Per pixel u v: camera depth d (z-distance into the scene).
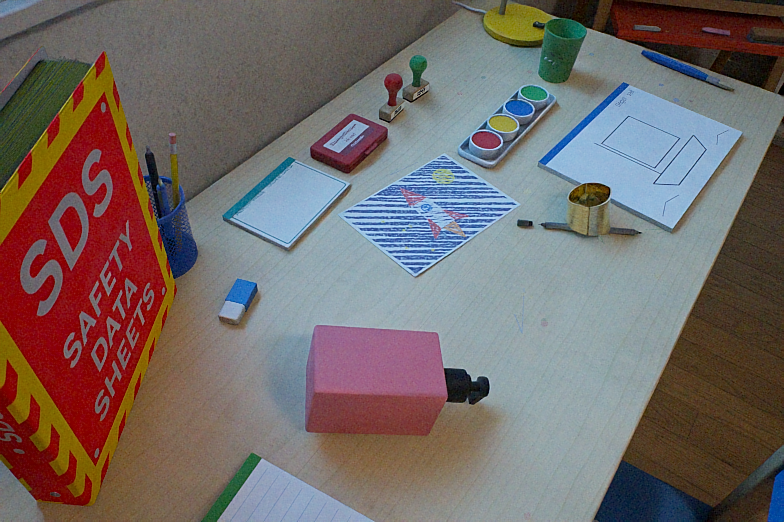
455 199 0.894
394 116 1.011
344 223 0.850
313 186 0.884
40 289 0.462
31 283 0.449
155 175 0.729
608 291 0.796
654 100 1.079
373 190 0.898
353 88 1.068
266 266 0.791
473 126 1.015
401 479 0.617
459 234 0.847
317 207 0.856
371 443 0.641
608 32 2.747
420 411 0.607
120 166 0.573
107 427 0.596
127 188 0.592
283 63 1.138
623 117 1.040
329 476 0.615
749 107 1.098
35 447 0.496
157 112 0.946
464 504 0.604
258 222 0.831
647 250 0.849
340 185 0.889
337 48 1.255
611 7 1.925
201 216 0.843
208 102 1.026
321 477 0.614
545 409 0.678
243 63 1.052
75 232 0.504
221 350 0.705
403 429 0.632
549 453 0.644
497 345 0.731
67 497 0.568
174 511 0.585
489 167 0.941
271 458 0.624
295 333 0.726
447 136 0.993
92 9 0.784
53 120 0.461
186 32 0.923
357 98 1.049
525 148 0.984
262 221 0.832
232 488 0.594
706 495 1.378
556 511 0.605
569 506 0.609
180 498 0.593
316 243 0.822
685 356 1.623
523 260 0.823
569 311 0.771
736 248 1.901
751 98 1.118
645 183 0.929
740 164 0.988
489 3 1.305
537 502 0.610
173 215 0.708
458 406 0.675
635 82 1.132
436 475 0.622
